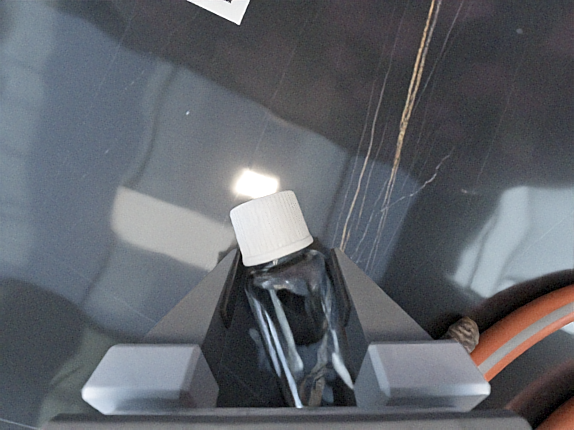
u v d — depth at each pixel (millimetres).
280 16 110
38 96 103
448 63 119
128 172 108
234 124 111
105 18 103
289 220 85
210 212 112
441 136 121
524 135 125
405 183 120
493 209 126
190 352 53
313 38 112
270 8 109
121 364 51
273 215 83
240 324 117
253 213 83
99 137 106
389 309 67
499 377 132
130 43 105
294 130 114
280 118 113
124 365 51
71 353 110
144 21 105
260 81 111
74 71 103
